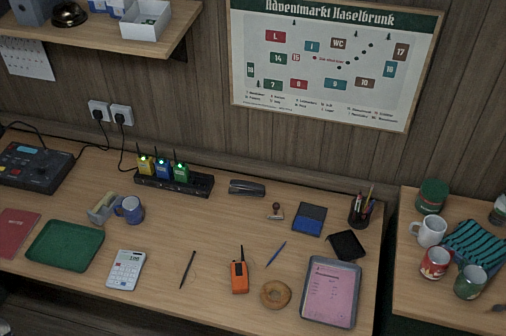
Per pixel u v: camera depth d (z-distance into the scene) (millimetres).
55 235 1744
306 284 1587
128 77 1787
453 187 1729
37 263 1664
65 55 1795
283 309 1532
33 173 1888
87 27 1342
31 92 2004
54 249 1700
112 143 2033
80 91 1912
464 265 1475
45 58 1799
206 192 1837
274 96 1610
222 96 1727
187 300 1558
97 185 1922
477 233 1546
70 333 2254
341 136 1704
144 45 1272
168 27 1338
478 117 1496
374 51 1391
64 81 1899
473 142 1568
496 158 1587
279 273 1626
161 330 2260
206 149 1950
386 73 1432
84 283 1607
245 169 1916
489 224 1598
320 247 1700
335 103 1561
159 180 1882
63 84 1912
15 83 1988
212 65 1639
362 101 1527
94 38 1300
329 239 1703
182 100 1794
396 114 1526
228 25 1465
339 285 1585
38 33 1322
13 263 1665
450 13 1292
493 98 1436
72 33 1320
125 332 2255
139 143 1984
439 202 1568
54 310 2338
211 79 1684
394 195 1788
